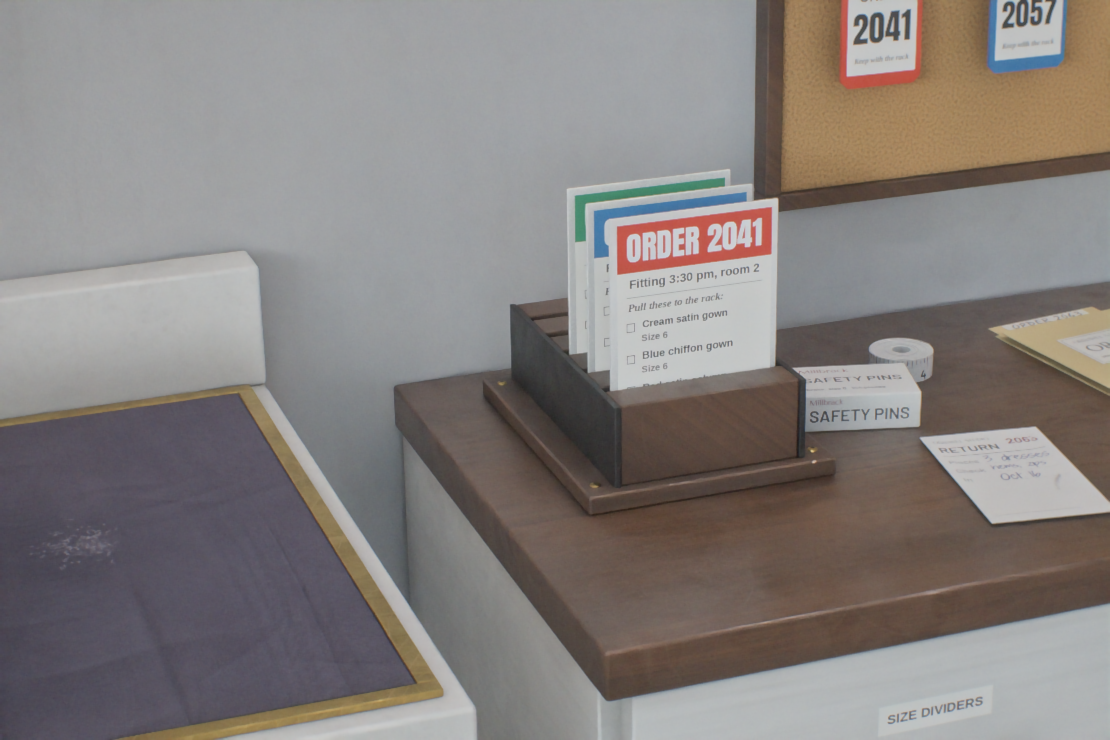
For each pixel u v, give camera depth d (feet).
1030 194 5.441
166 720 3.493
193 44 4.645
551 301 4.883
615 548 4.244
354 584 3.909
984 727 4.240
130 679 3.612
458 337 5.065
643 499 4.398
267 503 4.215
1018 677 4.227
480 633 4.672
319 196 4.846
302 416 5.003
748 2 5.027
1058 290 5.499
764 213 4.406
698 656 3.941
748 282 4.445
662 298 4.394
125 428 4.551
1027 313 5.357
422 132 4.875
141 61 4.621
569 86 4.952
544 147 4.981
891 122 5.180
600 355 4.510
